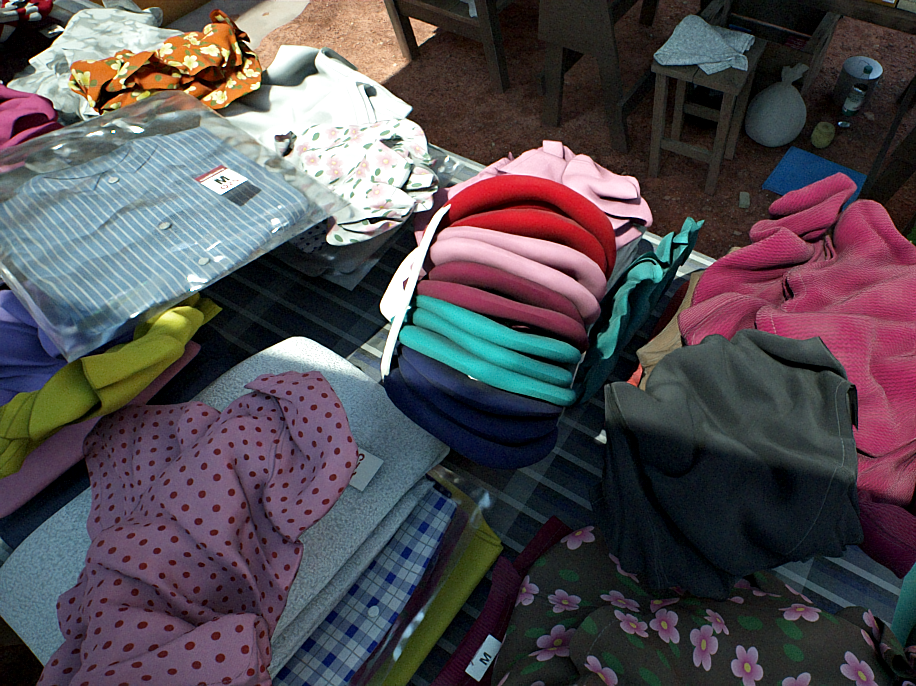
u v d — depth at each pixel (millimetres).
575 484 619
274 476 338
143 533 315
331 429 341
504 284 404
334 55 761
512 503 608
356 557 434
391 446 461
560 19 1652
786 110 1885
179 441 368
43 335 487
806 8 2063
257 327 719
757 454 363
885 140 1721
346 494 434
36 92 795
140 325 471
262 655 301
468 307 396
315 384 362
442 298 398
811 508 344
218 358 596
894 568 388
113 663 276
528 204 415
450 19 1994
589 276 448
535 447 453
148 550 308
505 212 407
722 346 378
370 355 699
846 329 459
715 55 1544
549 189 399
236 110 702
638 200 621
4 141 641
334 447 336
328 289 750
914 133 1407
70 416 352
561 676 347
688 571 326
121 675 276
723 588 335
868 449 433
